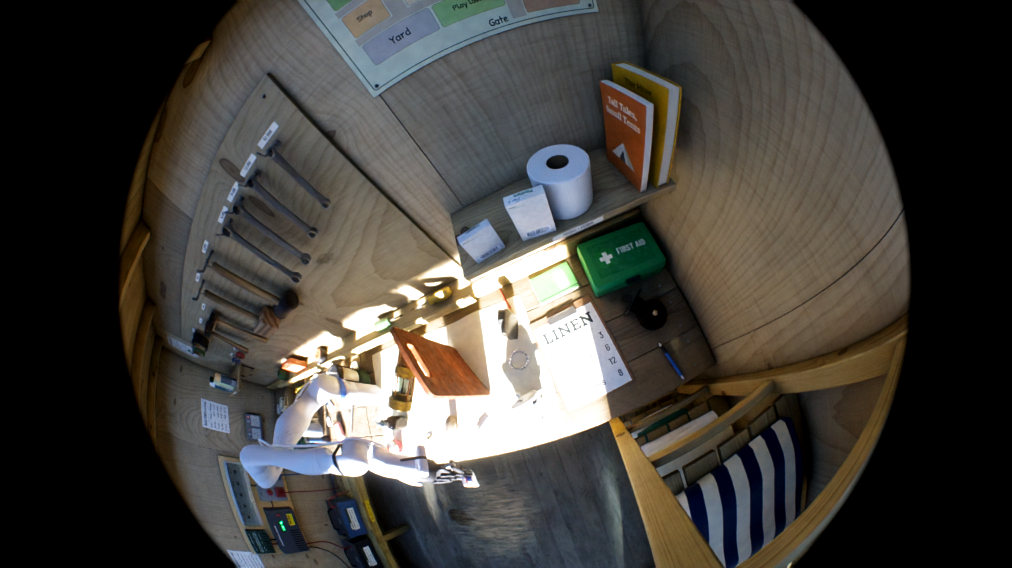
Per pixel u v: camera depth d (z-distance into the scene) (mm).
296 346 811
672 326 662
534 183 404
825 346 147
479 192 543
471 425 736
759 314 337
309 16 96
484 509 1269
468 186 518
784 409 216
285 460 281
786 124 124
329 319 737
